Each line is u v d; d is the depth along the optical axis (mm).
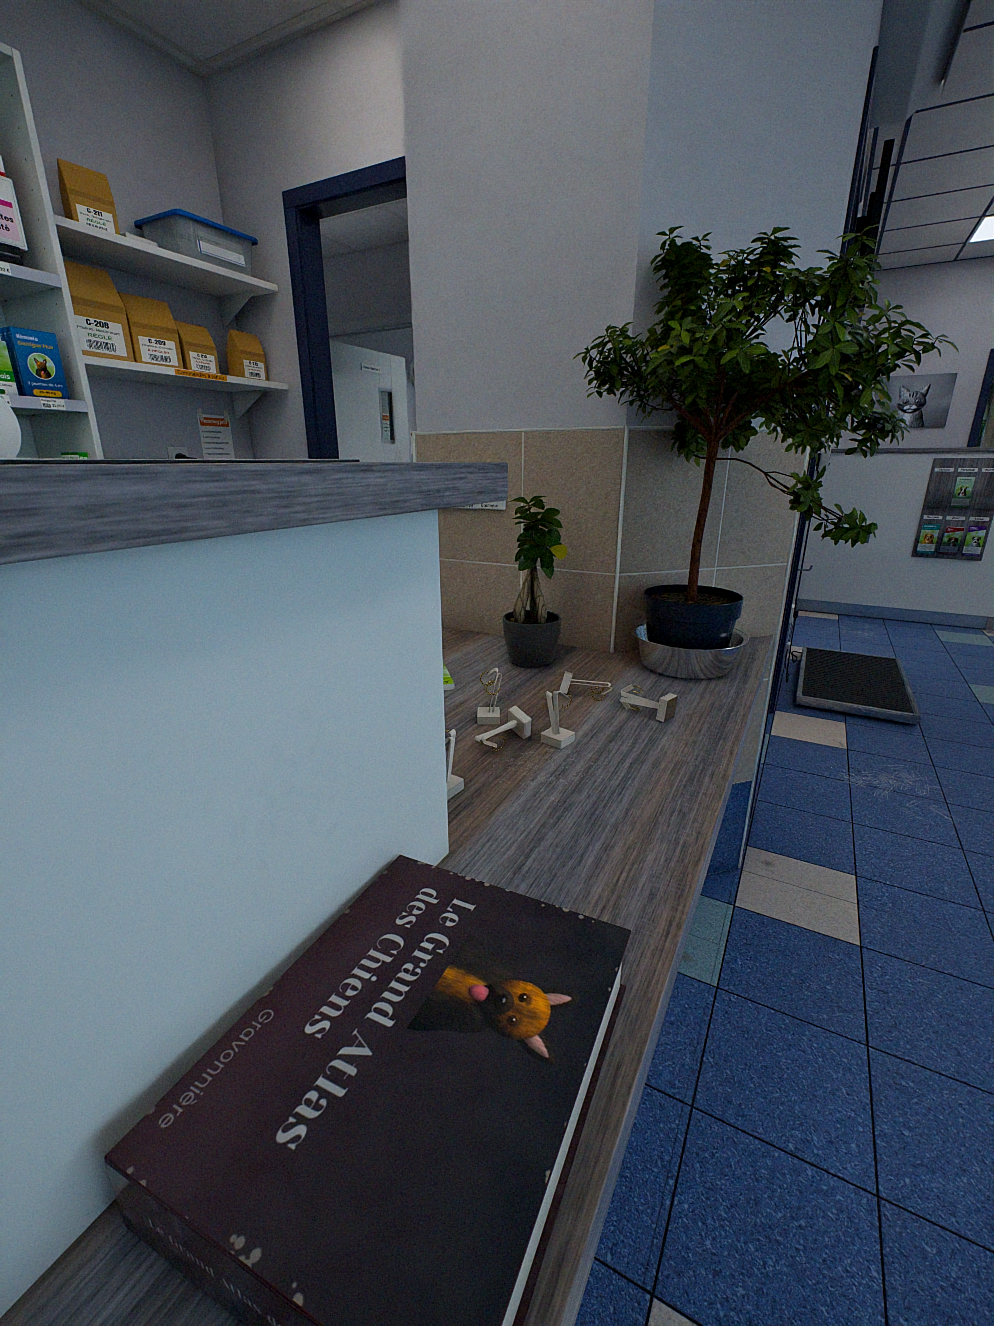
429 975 450
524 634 1266
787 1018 1313
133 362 1801
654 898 620
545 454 1351
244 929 428
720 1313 860
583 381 1271
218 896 403
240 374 2237
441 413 1456
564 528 1381
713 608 1176
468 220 1289
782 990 1382
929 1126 1100
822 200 1232
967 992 1377
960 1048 1246
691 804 789
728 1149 1064
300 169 2038
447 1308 273
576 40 1100
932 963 1456
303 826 467
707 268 1120
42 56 1705
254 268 2250
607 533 1335
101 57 1832
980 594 4252
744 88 1118
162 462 386
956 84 2661
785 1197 995
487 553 1499
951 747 2547
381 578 505
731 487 1373
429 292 1380
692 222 1166
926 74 1814
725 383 1218
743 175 1167
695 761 901
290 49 1930
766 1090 1163
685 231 1167
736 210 1185
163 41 1922
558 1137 342
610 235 1166
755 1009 1335
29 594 277
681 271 1117
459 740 970
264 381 2220
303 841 469
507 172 1223
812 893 1691
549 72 1136
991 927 1567
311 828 475
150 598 329
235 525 301
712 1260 917
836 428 918
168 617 340
